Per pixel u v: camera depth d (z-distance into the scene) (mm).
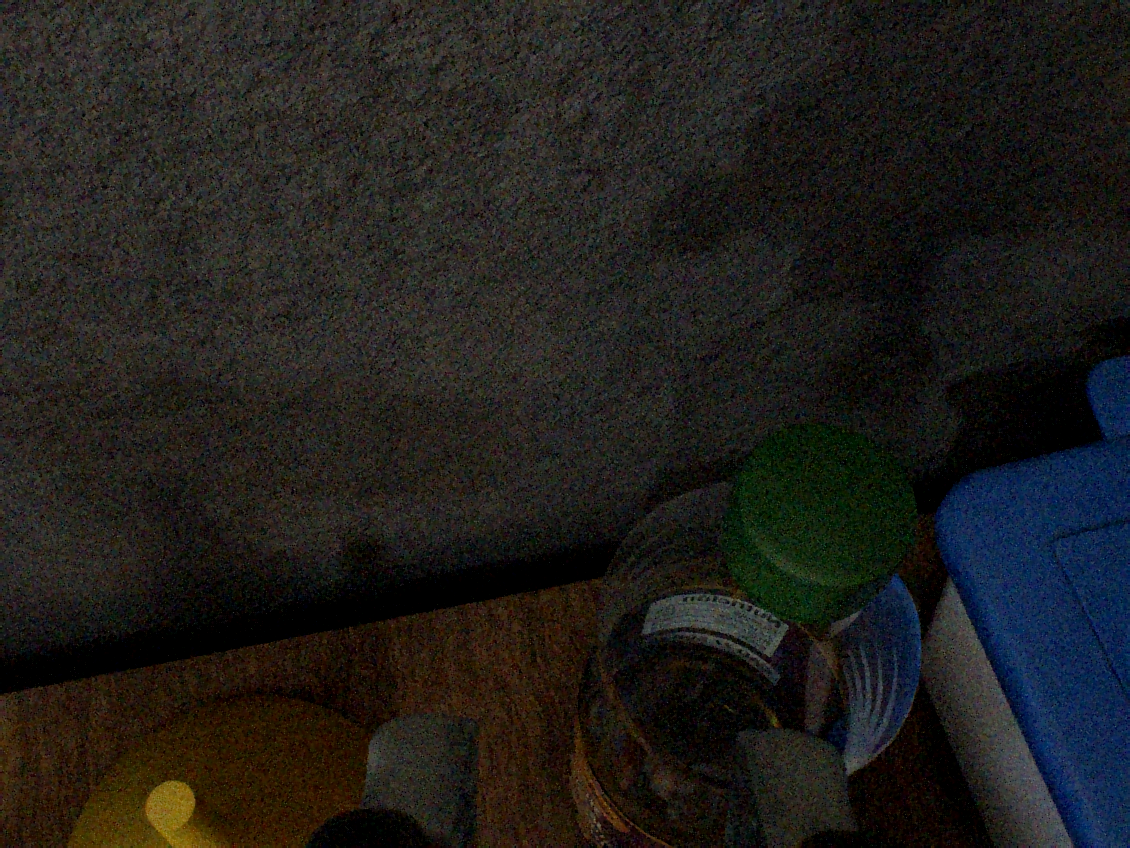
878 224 338
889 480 237
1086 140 326
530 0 242
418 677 448
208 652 502
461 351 347
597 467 432
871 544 230
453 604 516
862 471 237
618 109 275
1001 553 358
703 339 371
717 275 343
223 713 424
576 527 474
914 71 286
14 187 254
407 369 349
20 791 422
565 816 426
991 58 288
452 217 295
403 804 140
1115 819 322
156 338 310
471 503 435
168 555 417
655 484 456
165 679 443
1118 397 388
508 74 258
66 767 426
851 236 341
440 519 441
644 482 452
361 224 289
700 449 438
